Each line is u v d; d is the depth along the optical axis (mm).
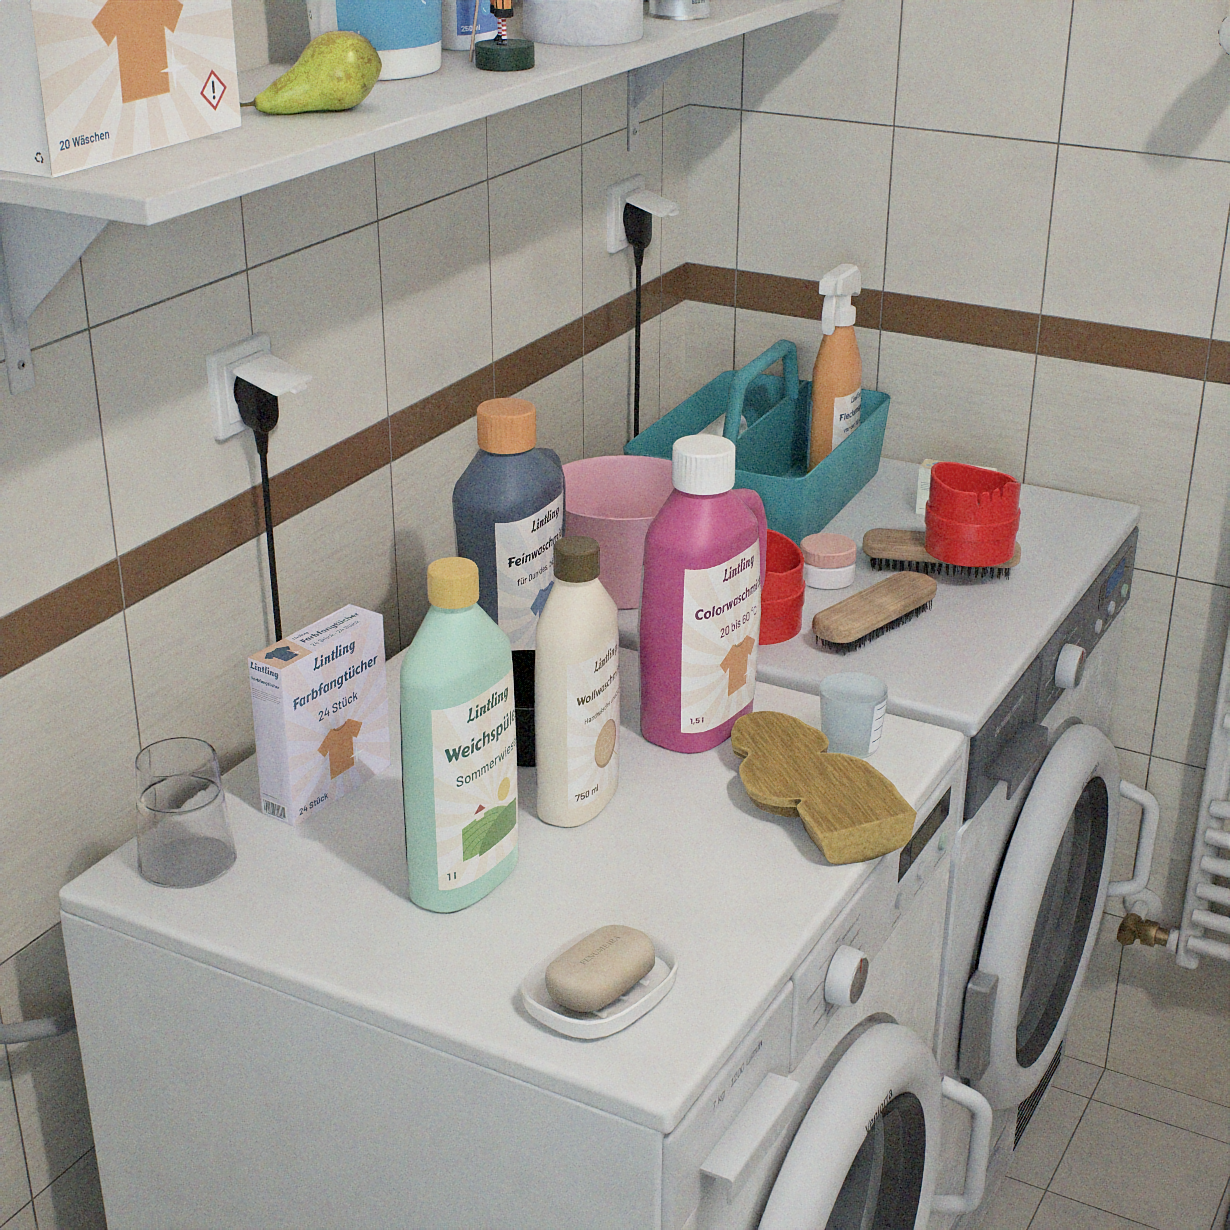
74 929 1521
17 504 1492
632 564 1946
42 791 1588
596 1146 1324
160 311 1591
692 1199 1353
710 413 2341
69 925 1522
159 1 1302
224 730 1794
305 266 1752
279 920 1475
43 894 1617
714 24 1854
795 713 1779
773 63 2294
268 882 1522
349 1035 1407
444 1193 1425
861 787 1588
